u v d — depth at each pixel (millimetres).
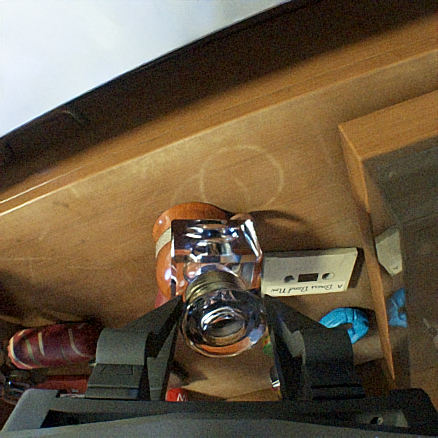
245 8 241
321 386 140
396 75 302
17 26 236
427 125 265
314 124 327
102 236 392
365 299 488
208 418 111
